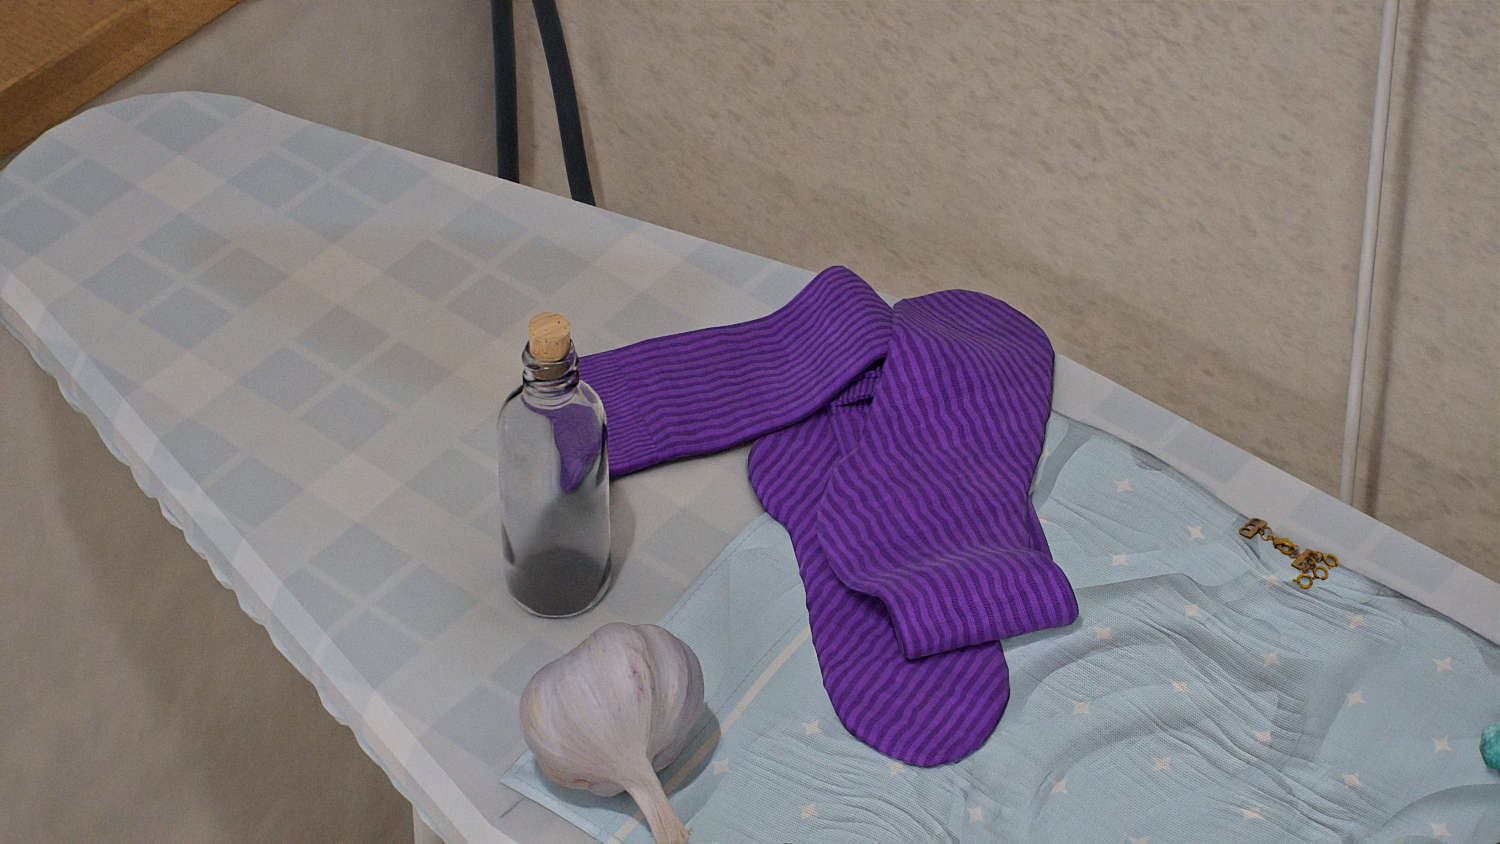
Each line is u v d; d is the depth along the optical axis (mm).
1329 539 1356
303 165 1527
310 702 1906
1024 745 1275
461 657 1308
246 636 1843
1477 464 1552
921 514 1343
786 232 1776
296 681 1890
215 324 1449
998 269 1691
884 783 1261
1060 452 1391
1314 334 1581
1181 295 1623
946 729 1273
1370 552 1350
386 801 1994
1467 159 1487
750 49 1738
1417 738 1277
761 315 1454
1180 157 1589
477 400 1414
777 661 1306
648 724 1222
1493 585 1337
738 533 1357
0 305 1477
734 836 1242
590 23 1806
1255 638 1315
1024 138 1645
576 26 1814
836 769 1266
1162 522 1361
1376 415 1577
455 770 1266
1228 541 1353
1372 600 1330
